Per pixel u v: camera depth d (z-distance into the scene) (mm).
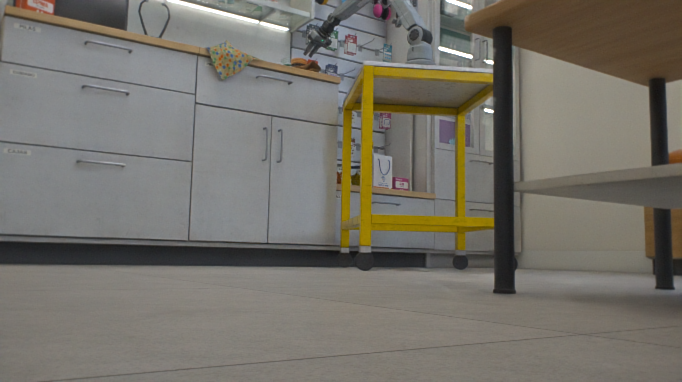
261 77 2640
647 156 3077
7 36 2101
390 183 3209
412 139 3496
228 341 362
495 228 954
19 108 2104
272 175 2631
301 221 2693
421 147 3423
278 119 2670
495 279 946
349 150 2782
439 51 3412
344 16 2918
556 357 329
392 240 3071
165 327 423
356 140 3518
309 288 961
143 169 2324
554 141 3559
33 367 270
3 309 525
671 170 748
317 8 3441
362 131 2237
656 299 866
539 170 3633
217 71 2505
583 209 3362
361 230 2194
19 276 1166
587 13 924
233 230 2510
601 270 3228
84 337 366
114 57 2298
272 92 2665
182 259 2460
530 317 554
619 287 1246
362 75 2284
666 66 1165
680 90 2963
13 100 2096
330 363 296
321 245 2853
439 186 3329
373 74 2267
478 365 299
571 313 606
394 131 3566
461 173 2840
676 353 352
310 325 454
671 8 899
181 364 285
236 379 253
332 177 2804
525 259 3654
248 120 2589
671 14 921
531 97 3727
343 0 3436
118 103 2292
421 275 1793
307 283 1130
